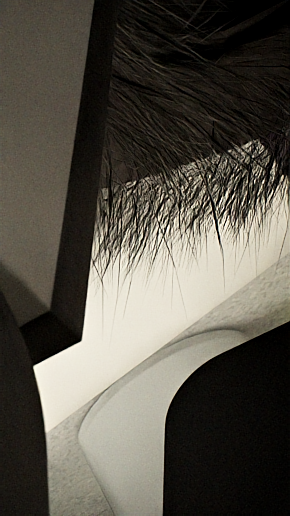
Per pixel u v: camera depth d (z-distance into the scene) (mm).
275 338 83
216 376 84
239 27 163
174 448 82
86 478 453
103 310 266
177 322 273
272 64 167
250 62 164
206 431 81
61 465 430
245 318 406
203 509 76
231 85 165
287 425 76
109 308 266
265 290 396
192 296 268
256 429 78
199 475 79
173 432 84
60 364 270
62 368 270
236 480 76
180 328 277
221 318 396
